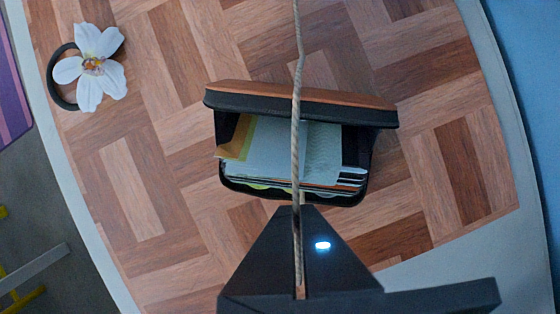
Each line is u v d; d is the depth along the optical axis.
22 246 1.161
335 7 0.249
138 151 0.273
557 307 0.281
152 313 0.292
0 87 1.077
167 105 0.266
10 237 1.161
